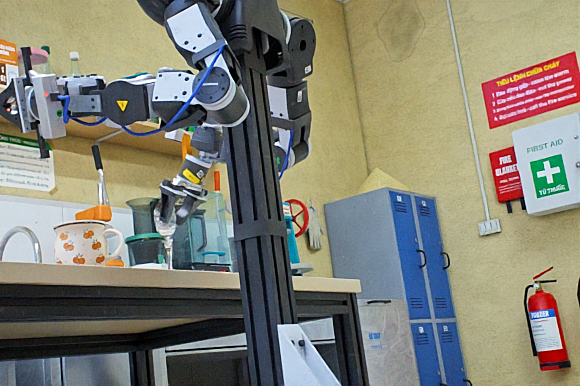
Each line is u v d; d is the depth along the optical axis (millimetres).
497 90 4575
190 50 1151
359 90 5158
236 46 1267
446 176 4715
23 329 1791
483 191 4553
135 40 3654
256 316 1230
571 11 4370
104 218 2909
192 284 1464
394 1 5068
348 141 4942
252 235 1252
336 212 4482
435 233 4627
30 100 1238
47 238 3000
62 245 1387
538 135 4248
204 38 1151
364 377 1905
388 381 3493
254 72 1324
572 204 4122
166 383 2507
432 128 4805
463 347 4539
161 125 1179
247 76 1302
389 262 4240
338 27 5191
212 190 3820
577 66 4313
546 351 4084
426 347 4219
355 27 5230
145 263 3063
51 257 2993
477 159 4596
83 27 3421
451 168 4701
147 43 3713
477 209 4574
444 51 4812
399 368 3590
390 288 4220
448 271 4643
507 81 4544
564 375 4187
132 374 2294
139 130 3262
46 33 3254
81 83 1184
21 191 2975
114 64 3512
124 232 3304
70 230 1394
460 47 4750
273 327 1211
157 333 2259
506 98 4537
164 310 1404
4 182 2926
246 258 1265
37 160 3063
